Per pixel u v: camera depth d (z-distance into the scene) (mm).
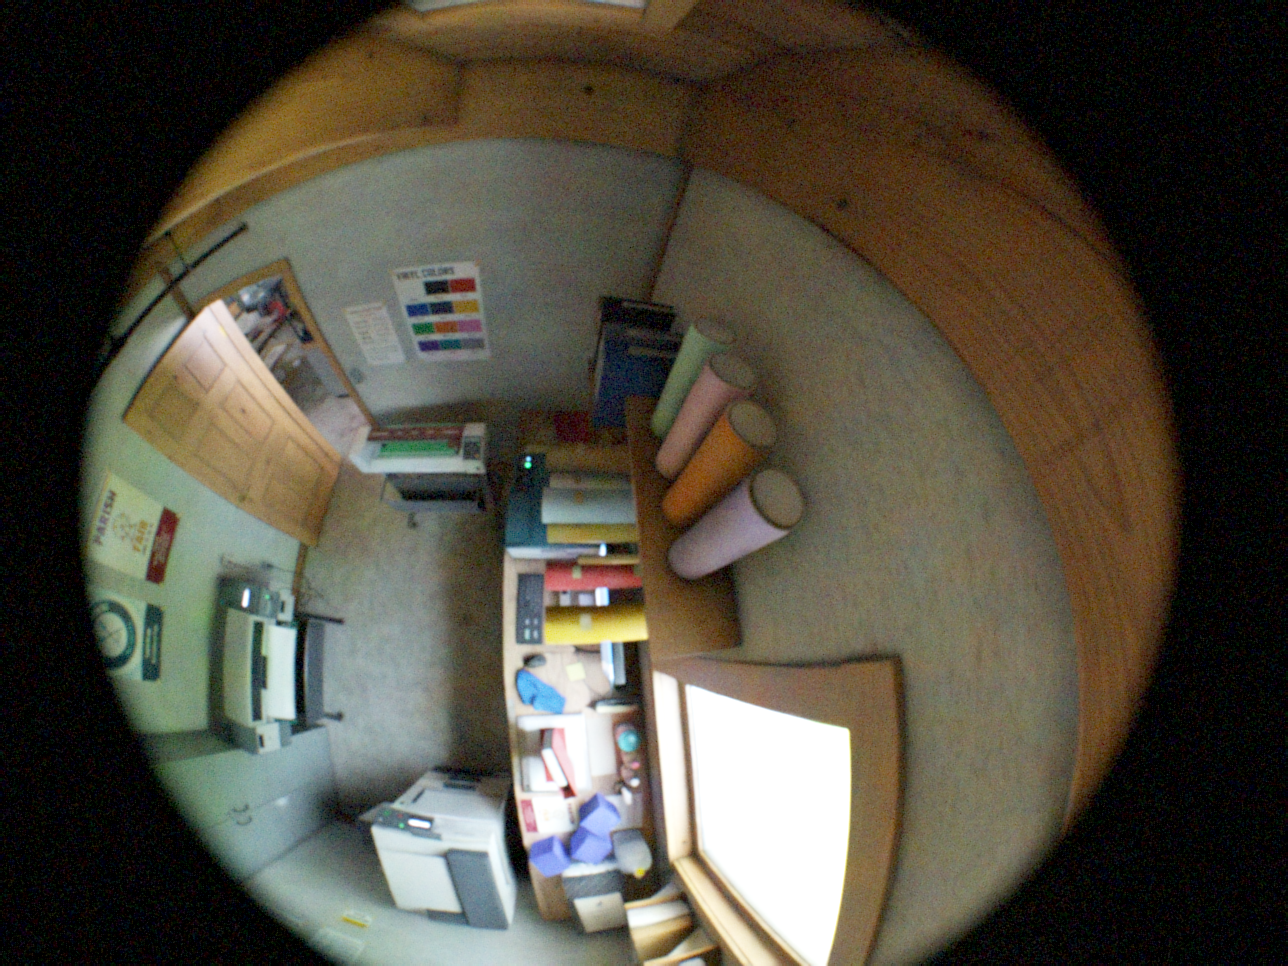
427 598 2017
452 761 1516
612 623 671
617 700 1237
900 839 130
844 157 166
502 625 2083
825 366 366
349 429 2414
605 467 884
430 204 696
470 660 1908
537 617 1366
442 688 1757
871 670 255
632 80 376
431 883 487
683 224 826
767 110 232
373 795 1152
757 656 514
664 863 761
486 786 1265
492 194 739
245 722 537
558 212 868
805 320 391
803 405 421
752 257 495
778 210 383
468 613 2056
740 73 230
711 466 454
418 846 606
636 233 991
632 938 362
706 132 439
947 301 136
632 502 818
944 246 117
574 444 863
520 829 1250
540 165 672
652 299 1230
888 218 157
